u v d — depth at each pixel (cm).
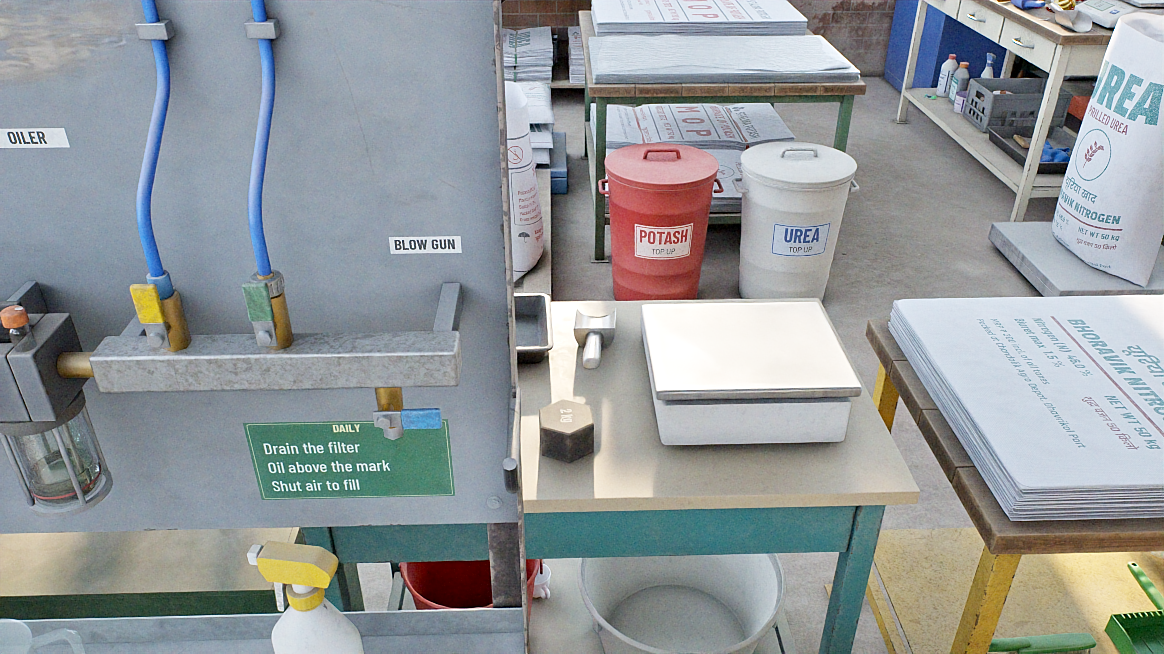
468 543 134.0
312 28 68.4
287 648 88.4
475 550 134.8
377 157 73.9
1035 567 199.9
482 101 71.8
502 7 576.5
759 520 133.5
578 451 131.5
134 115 71.4
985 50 518.4
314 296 80.5
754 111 447.6
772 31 390.5
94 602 144.0
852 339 319.6
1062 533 130.7
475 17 68.4
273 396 86.0
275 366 69.7
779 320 145.4
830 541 136.3
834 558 229.2
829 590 219.4
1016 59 569.8
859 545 135.8
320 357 69.4
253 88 70.6
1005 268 366.8
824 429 132.9
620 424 139.7
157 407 86.2
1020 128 439.8
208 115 71.6
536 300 167.0
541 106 417.0
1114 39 322.6
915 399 159.4
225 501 92.7
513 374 81.9
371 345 70.3
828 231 317.7
